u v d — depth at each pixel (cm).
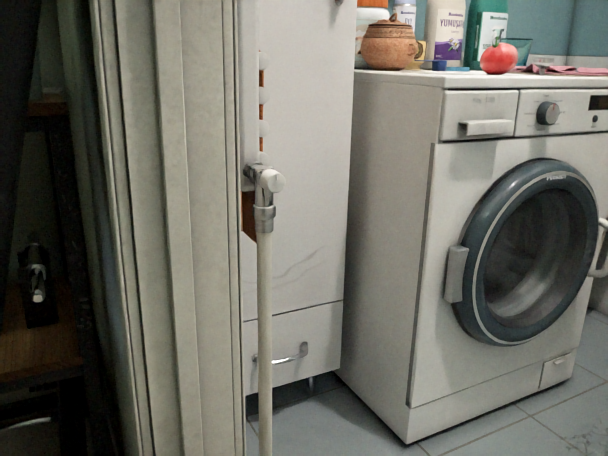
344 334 139.3
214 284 58.4
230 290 60.1
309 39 104.3
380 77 110.6
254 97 64.7
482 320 112.0
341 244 123.0
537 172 107.3
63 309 110.4
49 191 120.1
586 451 120.4
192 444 62.1
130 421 82.0
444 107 95.5
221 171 54.9
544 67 112.2
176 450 62.6
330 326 128.9
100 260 90.9
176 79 49.0
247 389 122.6
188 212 53.4
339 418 131.0
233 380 64.0
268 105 104.3
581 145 117.9
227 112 53.8
